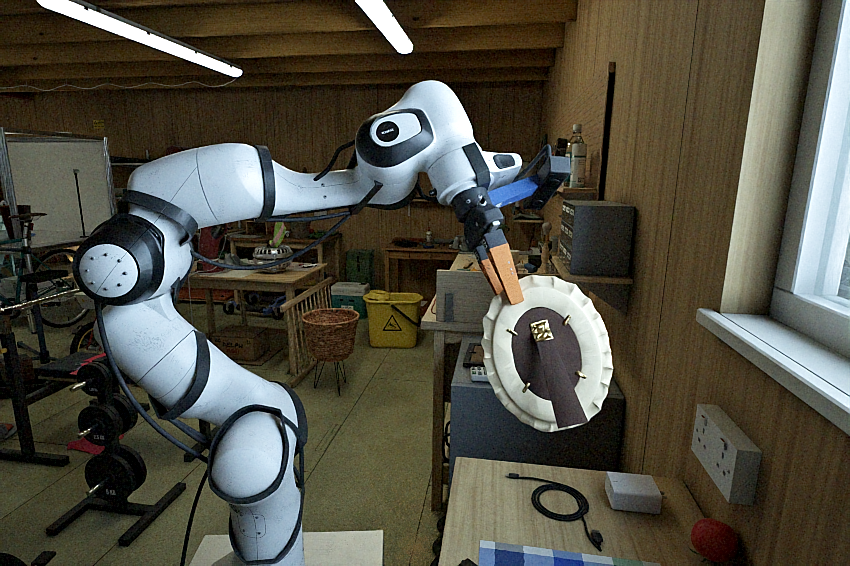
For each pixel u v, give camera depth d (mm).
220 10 3081
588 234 1391
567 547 780
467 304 1949
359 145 689
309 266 3933
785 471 631
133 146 5916
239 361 3892
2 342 2396
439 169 693
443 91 715
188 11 3115
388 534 2051
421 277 5670
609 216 1372
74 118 5965
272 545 765
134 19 3184
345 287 5035
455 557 758
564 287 665
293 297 3548
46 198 5530
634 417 1307
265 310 5044
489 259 672
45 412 3065
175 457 2593
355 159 803
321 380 3574
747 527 717
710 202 892
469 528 820
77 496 2275
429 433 2854
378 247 5678
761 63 749
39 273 3663
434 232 5533
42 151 5412
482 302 1937
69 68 4610
